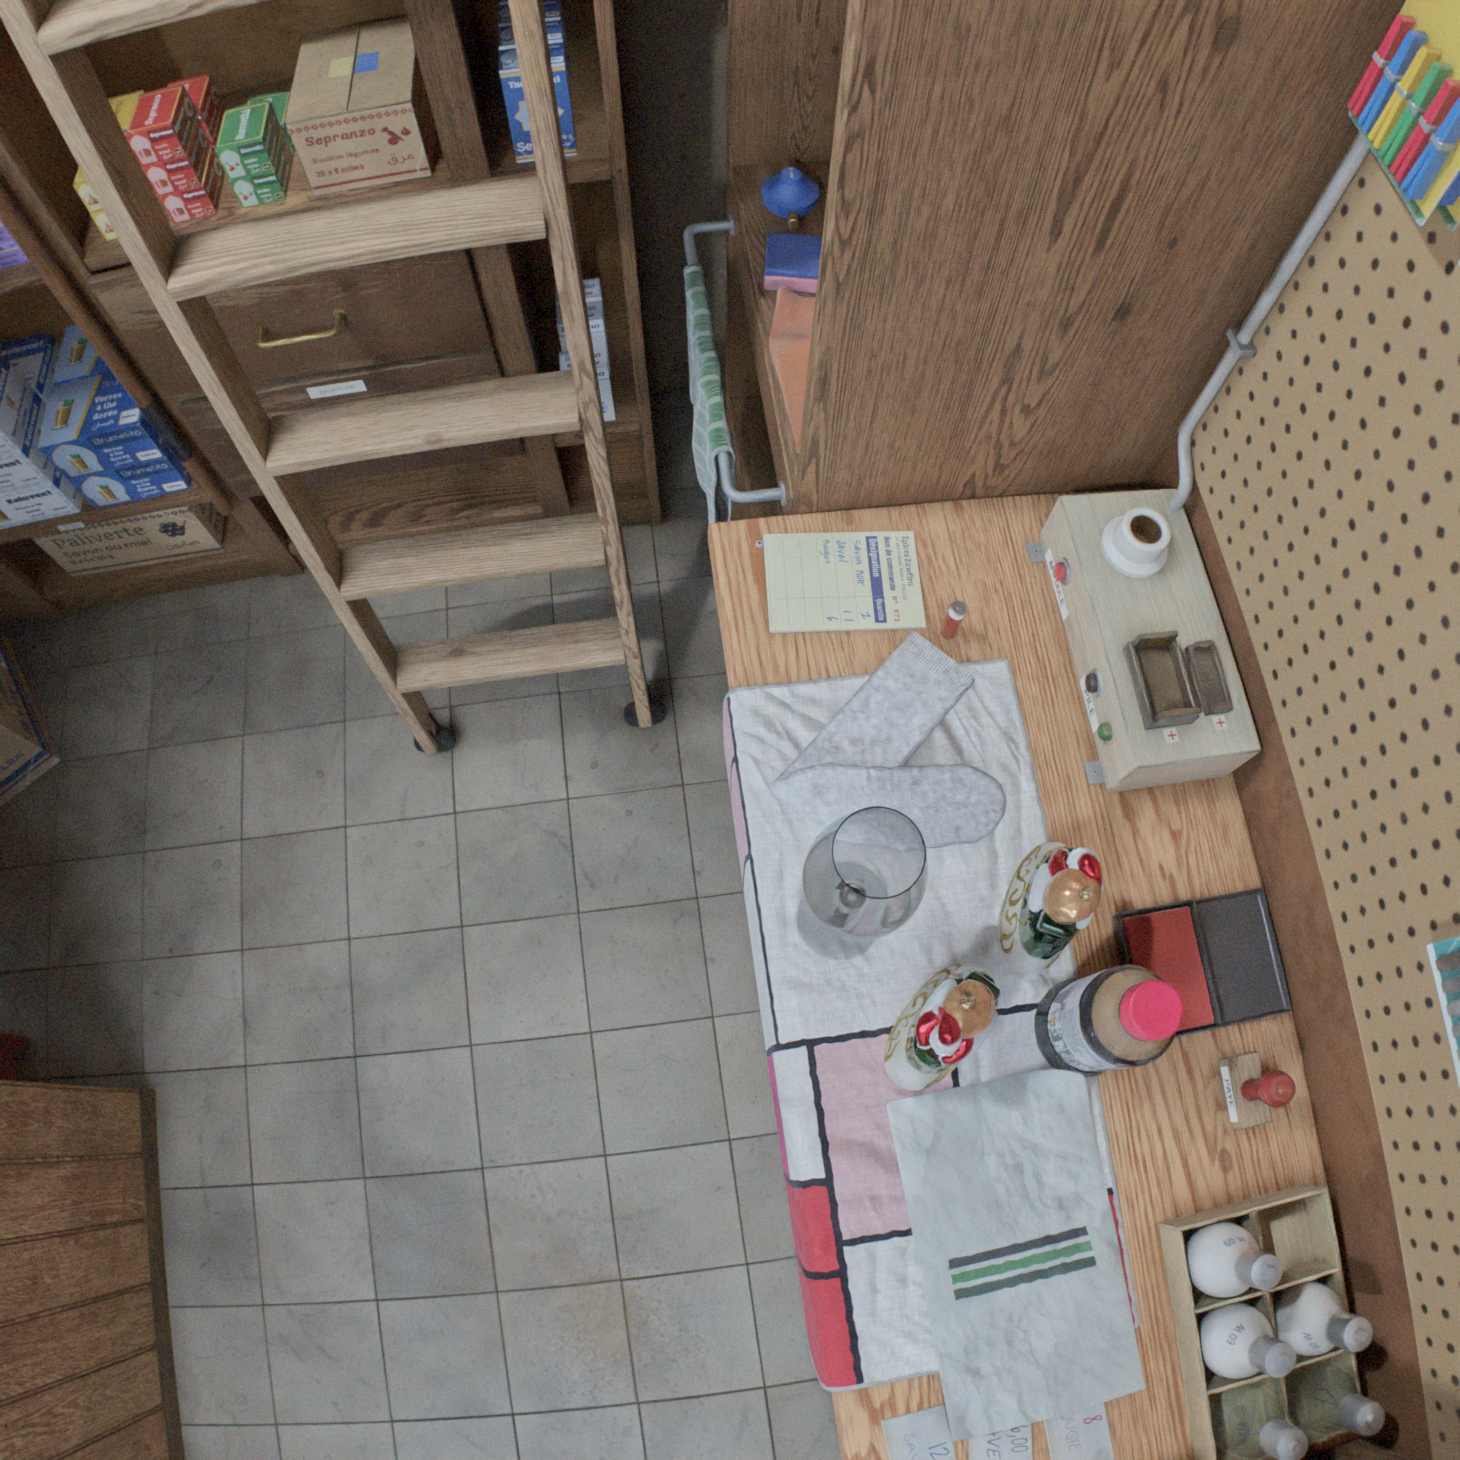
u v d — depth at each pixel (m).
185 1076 1.562
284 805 1.719
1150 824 0.848
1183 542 0.859
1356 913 0.689
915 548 0.923
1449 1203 0.588
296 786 1.731
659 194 1.522
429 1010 1.615
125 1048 1.572
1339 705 0.685
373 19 1.127
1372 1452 0.652
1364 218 0.558
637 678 1.563
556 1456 1.395
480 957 1.646
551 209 0.800
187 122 0.999
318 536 1.176
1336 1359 0.691
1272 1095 0.703
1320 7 0.458
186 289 0.787
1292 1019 0.795
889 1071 0.748
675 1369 1.446
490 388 1.045
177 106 0.970
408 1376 1.426
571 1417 1.416
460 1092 1.575
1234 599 0.827
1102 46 0.487
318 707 1.780
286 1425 1.389
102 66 1.083
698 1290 1.487
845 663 0.889
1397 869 0.636
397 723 1.774
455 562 1.257
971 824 0.836
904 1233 0.738
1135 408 0.834
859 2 0.454
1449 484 0.537
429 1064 1.588
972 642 0.898
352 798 1.727
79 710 1.768
